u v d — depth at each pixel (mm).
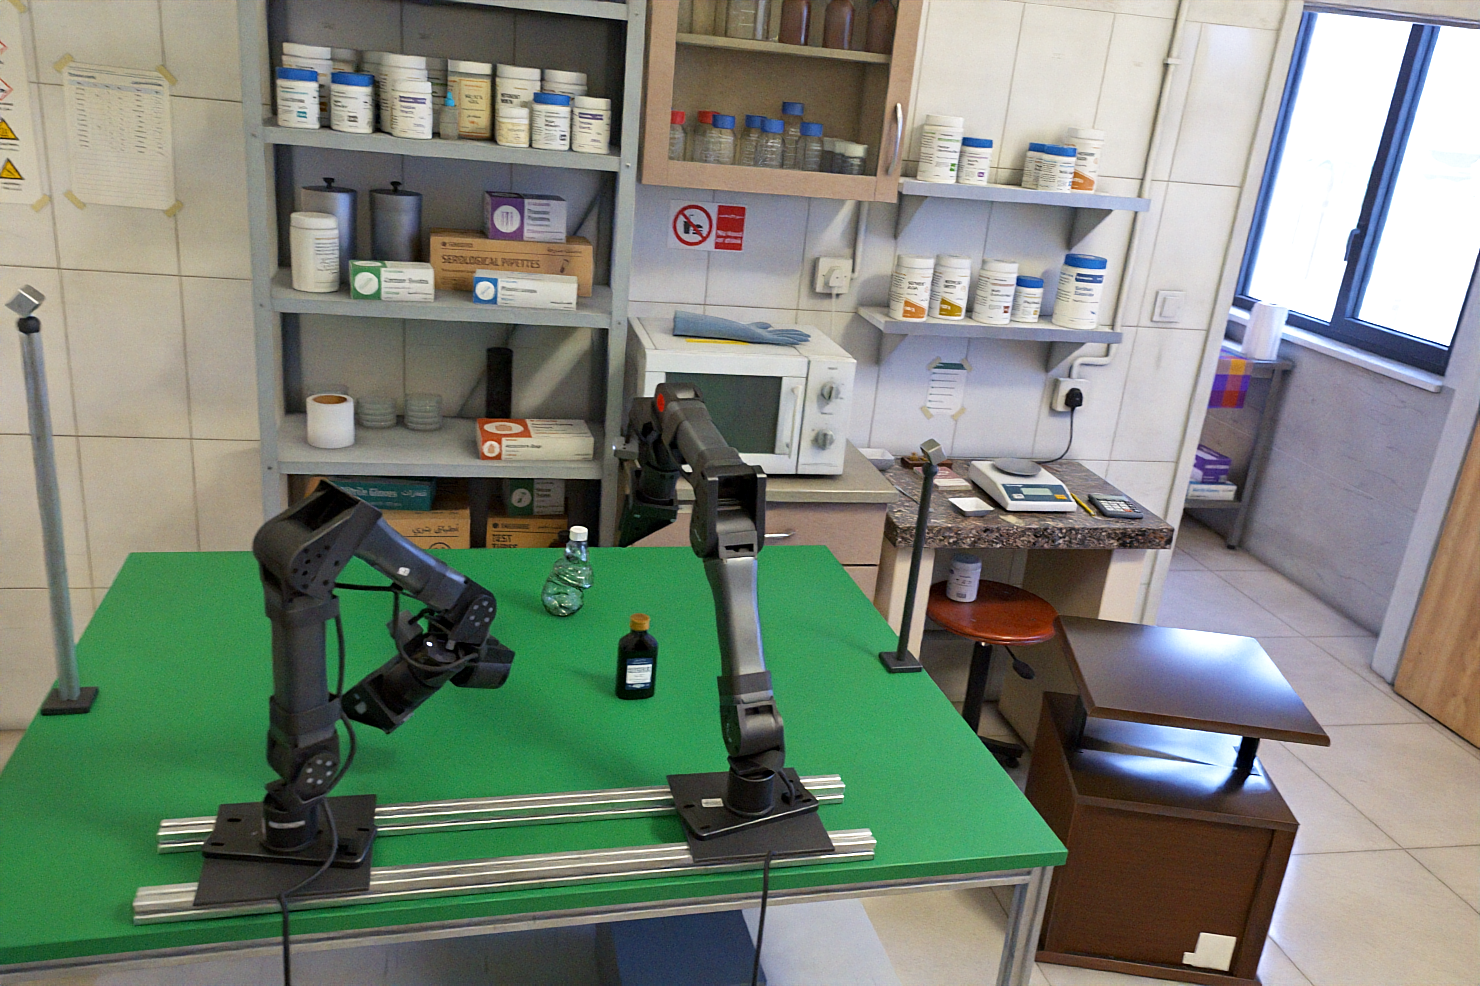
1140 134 3143
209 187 2715
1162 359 3393
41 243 2684
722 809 1562
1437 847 3167
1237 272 3334
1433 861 3104
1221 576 4874
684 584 2340
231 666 1883
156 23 2582
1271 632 4387
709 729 1836
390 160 2774
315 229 2506
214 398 2878
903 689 2017
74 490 2885
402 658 1466
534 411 3056
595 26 2767
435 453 2725
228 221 2748
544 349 3006
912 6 2590
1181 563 4972
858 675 2049
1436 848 3162
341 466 2615
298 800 1367
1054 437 3408
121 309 2766
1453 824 3281
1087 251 3227
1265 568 5010
